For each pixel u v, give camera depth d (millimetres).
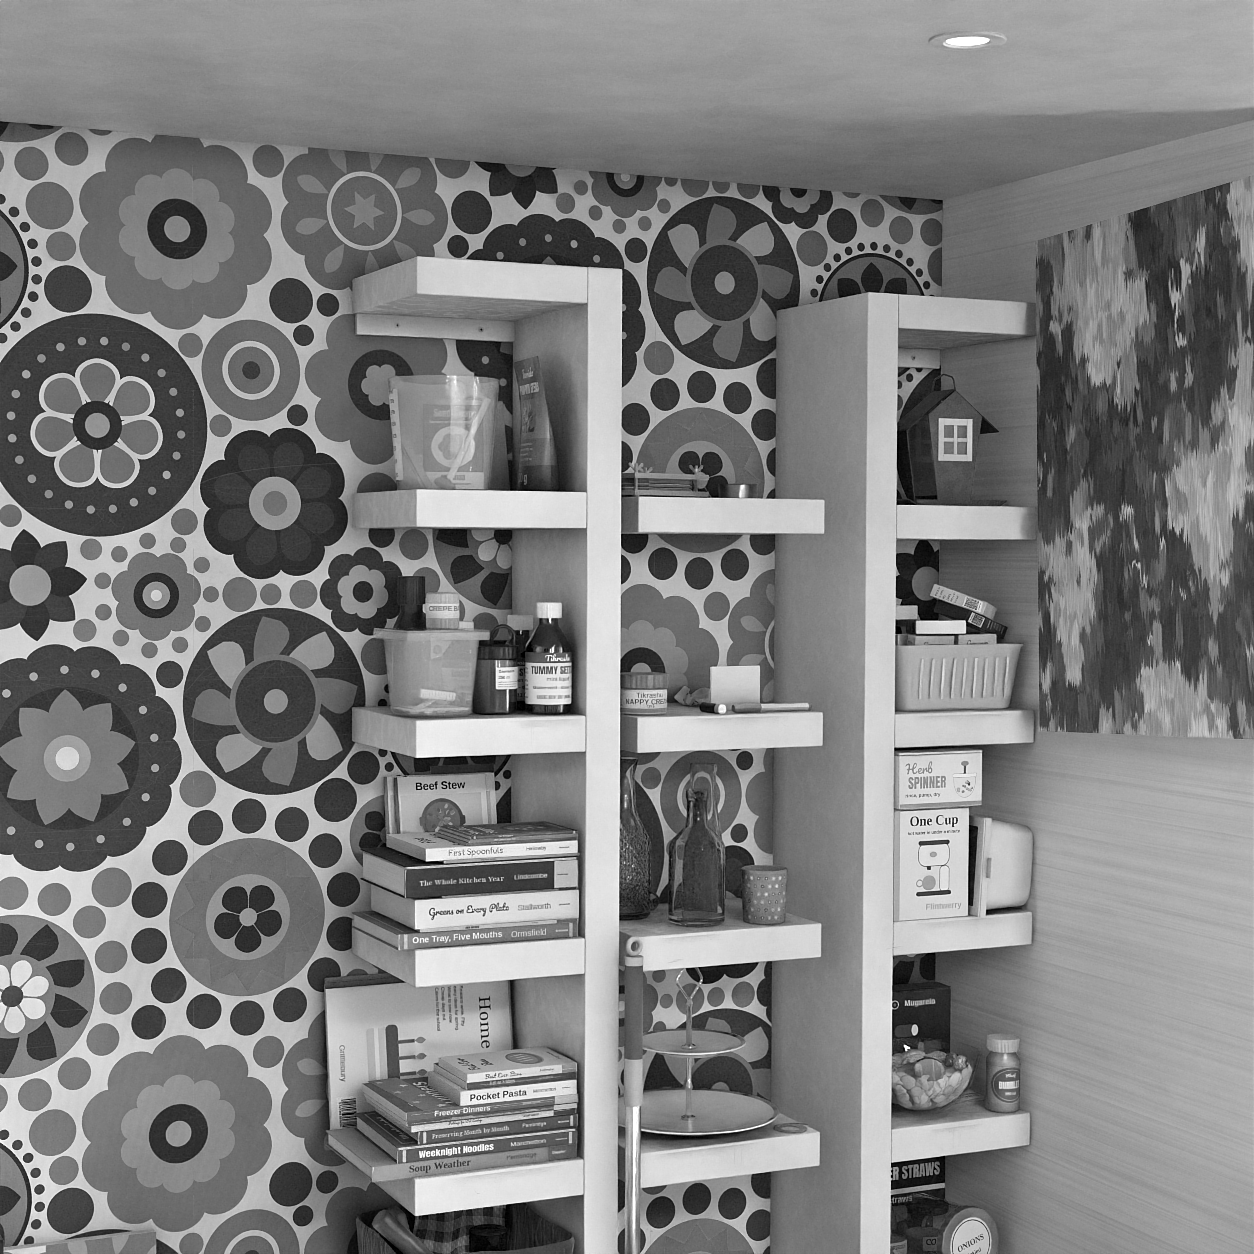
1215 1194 3026
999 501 3395
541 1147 3074
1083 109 2873
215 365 3122
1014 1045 3401
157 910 3111
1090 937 3274
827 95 2791
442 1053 3259
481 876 3024
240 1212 3175
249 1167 3178
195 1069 3141
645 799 3423
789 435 3458
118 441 3068
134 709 3089
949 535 3312
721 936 3194
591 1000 3089
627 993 3083
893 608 3275
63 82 2738
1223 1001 3007
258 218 3141
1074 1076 3312
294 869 3192
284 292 3160
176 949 3124
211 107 2887
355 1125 3192
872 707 3265
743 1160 3221
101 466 3060
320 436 3189
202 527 3121
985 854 3339
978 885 3341
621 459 3388
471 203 3274
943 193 3548
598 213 3360
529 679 3079
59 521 3038
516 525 3021
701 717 3170
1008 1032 3467
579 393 3084
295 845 3192
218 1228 3162
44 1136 3056
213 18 2404
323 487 3193
